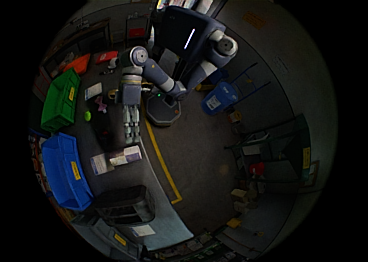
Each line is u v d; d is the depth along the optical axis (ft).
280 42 1.690
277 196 3.187
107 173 1.163
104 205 0.592
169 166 4.170
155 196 1.327
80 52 3.051
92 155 1.141
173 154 4.420
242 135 6.223
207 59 1.089
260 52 3.161
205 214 3.756
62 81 0.802
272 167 4.253
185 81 1.420
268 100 3.979
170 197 3.653
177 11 0.674
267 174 4.624
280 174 3.560
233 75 5.576
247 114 5.635
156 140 4.357
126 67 0.676
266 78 3.615
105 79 1.623
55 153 0.601
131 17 2.991
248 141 4.809
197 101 5.919
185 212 3.538
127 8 2.375
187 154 4.650
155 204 1.266
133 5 2.336
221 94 4.210
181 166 4.355
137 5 2.507
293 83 2.199
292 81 2.214
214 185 4.554
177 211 3.454
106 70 1.685
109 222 0.480
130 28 4.607
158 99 4.110
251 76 4.439
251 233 1.708
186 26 0.849
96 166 1.108
